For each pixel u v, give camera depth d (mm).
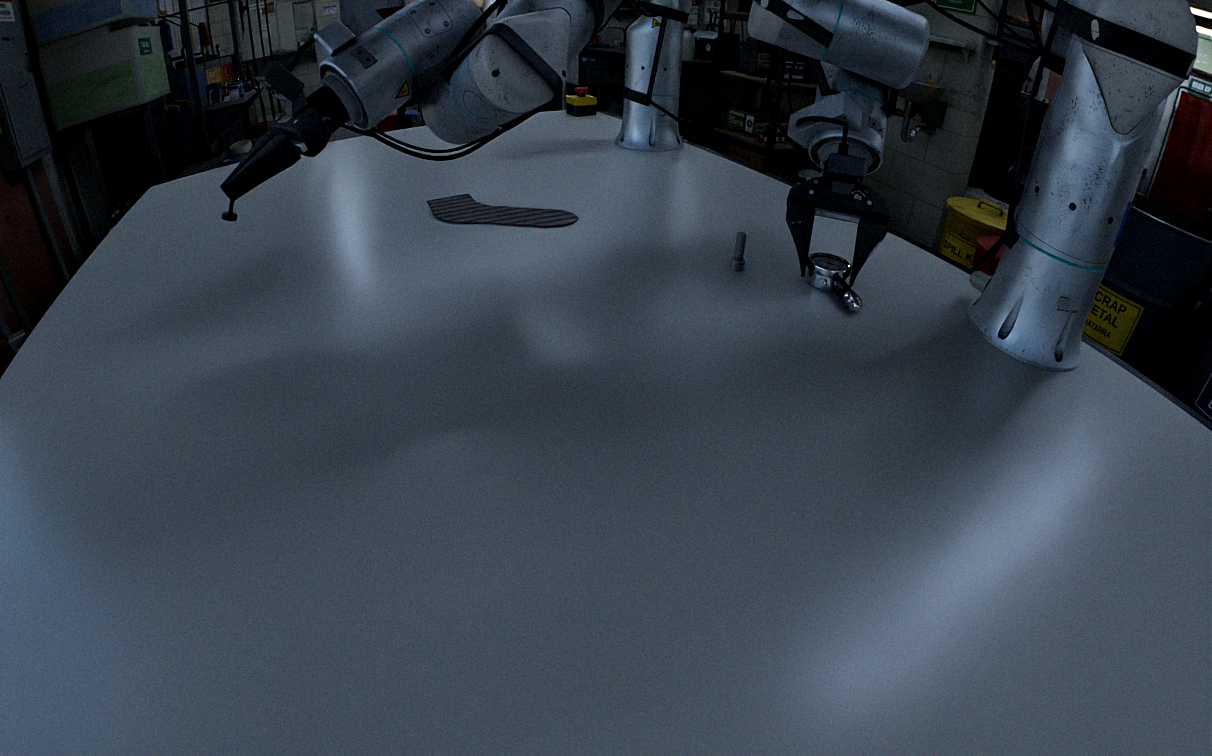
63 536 281
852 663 266
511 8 501
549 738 233
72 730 180
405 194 878
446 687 251
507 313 555
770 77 676
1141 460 393
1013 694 239
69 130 1989
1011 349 530
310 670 247
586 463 389
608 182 935
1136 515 339
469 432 410
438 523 338
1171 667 229
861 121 585
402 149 608
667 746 232
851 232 800
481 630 280
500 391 451
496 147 1150
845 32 523
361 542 320
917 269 704
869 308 598
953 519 348
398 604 288
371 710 235
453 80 529
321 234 735
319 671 247
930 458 400
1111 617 269
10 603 226
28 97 1594
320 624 270
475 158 1070
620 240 718
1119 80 341
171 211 882
